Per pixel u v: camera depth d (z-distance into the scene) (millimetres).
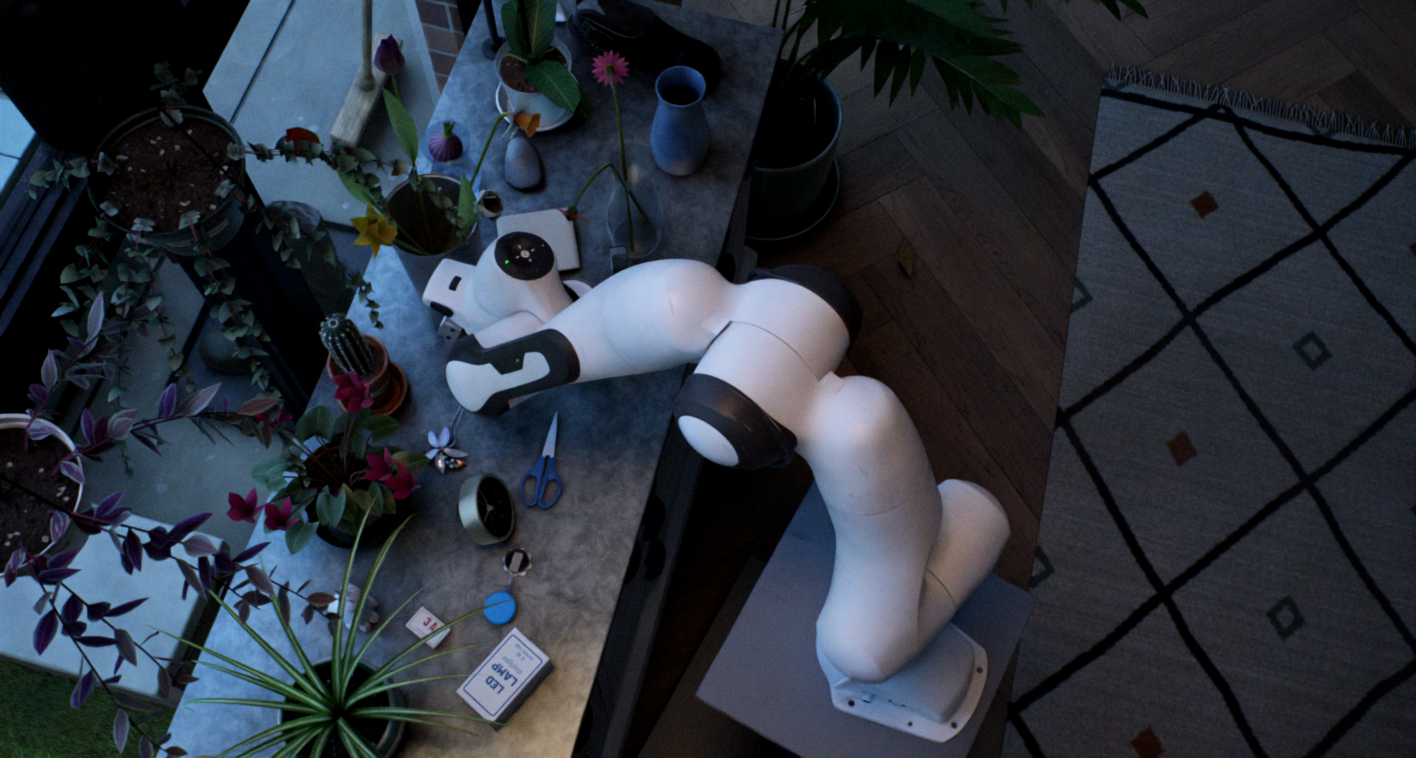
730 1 3200
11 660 2489
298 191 2930
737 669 1651
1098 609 2557
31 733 2498
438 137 1778
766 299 1190
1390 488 2684
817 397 1169
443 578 1662
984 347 2806
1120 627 2542
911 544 1238
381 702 1504
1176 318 2843
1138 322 2837
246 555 1053
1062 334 2825
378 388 1692
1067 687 2489
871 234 2922
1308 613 2565
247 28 3126
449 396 1771
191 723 1576
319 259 2535
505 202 1908
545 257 1461
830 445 1157
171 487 2621
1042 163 3017
